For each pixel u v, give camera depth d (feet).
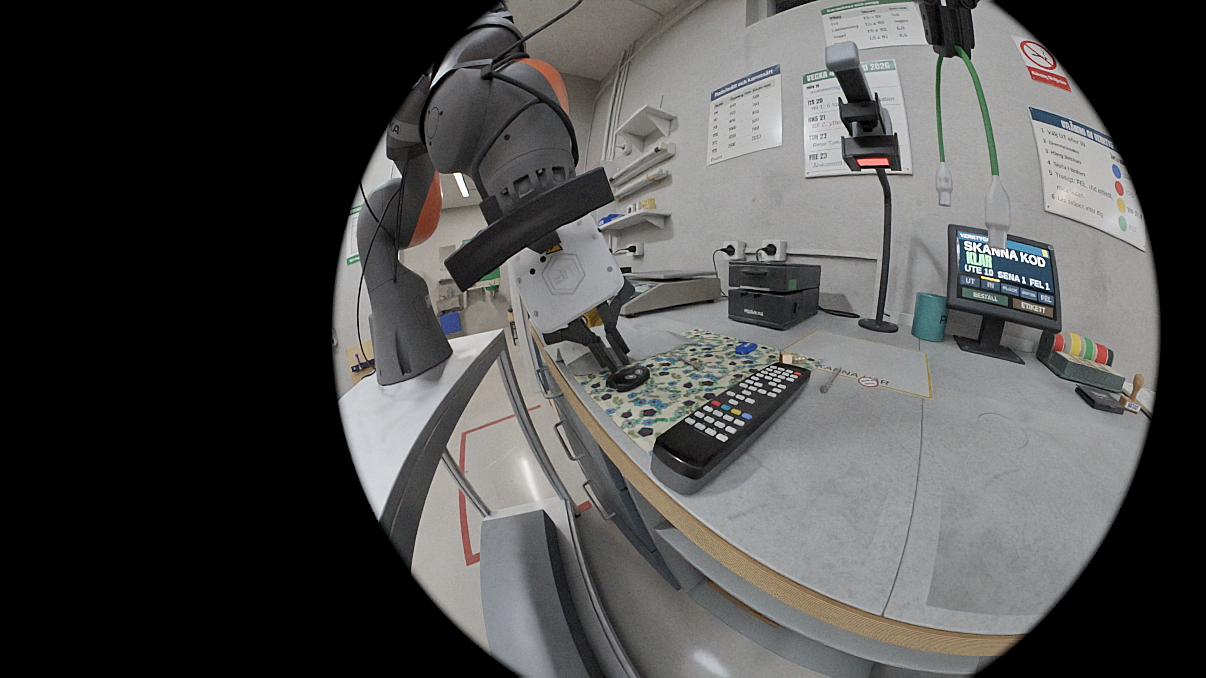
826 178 1.957
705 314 2.005
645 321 1.756
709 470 0.435
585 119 4.600
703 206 2.924
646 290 1.932
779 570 0.273
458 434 2.949
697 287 2.303
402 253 1.774
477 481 2.199
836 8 1.044
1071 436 0.321
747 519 0.375
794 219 2.264
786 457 0.540
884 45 1.067
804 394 0.828
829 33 1.278
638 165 3.395
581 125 4.598
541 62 0.288
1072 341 0.719
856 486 0.436
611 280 0.676
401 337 0.551
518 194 0.422
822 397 0.806
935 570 0.207
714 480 0.468
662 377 0.907
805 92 1.724
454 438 2.783
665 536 1.091
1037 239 0.956
